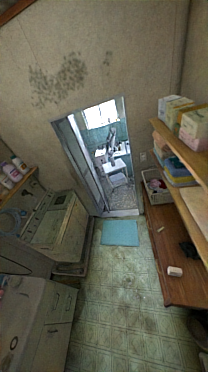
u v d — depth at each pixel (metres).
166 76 0.817
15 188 1.184
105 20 0.684
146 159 1.267
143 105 0.945
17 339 0.877
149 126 1.047
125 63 0.795
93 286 1.463
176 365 0.934
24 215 1.354
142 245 1.639
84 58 0.799
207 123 0.412
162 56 0.756
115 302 1.300
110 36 0.723
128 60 0.784
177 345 0.997
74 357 1.108
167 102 0.706
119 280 1.431
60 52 0.792
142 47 0.739
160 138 0.831
